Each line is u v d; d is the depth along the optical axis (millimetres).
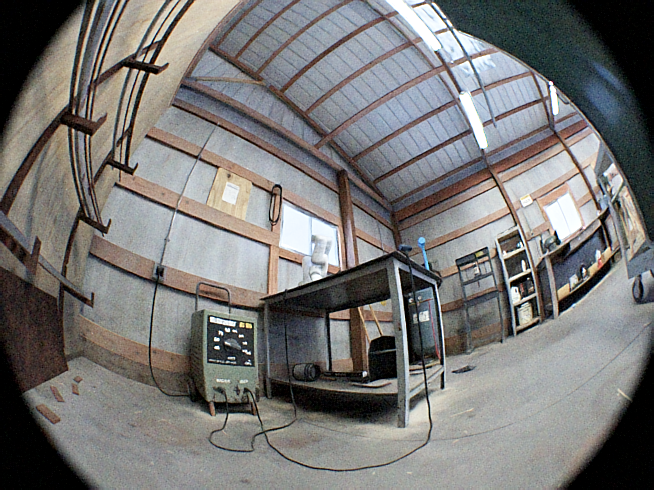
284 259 2114
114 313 750
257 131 2464
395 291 918
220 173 1819
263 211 2127
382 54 2307
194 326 1015
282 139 2792
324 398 1370
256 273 1823
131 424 171
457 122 2887
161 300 1110
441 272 3440
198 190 1629
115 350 615
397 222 4439
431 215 3905
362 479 251
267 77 2902
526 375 507
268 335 1551
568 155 1417
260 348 1560
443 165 3655
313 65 2658
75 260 431
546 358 492
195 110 1732
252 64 2678
